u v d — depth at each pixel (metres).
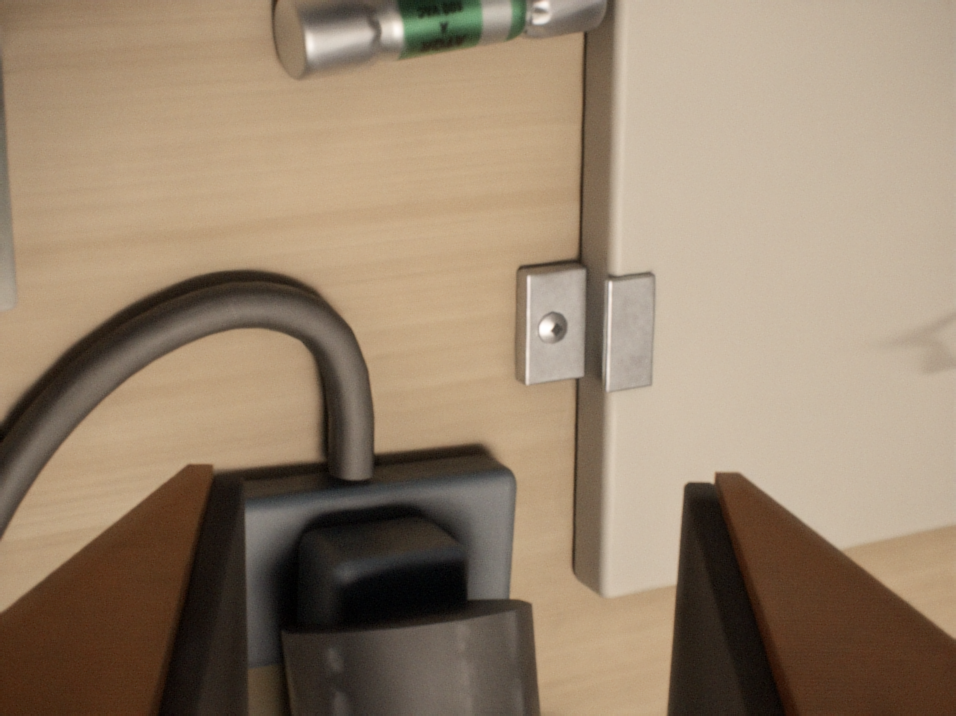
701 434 0.346
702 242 0.335
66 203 0.294
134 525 0.115
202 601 0.109
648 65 0.321
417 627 0.287
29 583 0.308
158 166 0.299
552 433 0.346
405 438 0.332
